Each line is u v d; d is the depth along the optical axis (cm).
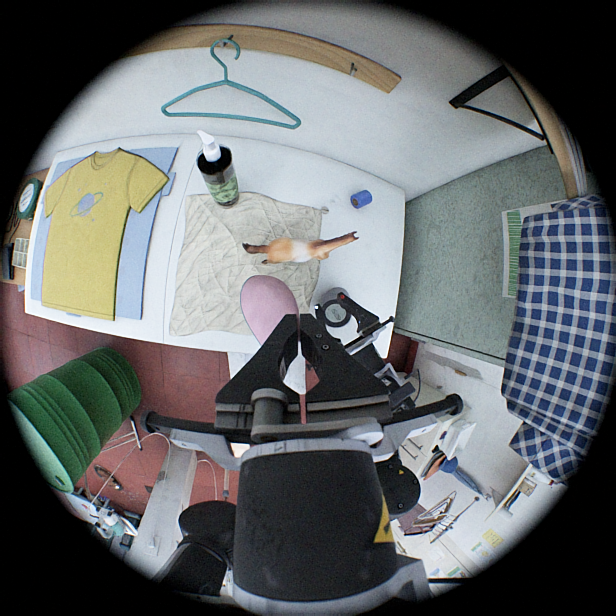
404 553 83.4
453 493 80.9
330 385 9.0
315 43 12.5
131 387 95.0
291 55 15.0
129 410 88.8
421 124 26.8
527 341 14.0
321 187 47.5
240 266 44.2
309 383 144.7
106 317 33.2
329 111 29.6
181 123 30.4
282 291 20.5
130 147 29.5
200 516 15.3
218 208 40.8
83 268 29.5
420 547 75.3
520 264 15.1
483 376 94.6
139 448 104.3
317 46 13.1
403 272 64.2
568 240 8.5
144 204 33.4
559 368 9.4
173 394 115.1
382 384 8.9
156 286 38.5
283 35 10.9
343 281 52.2
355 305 33.2
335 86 22.4
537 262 12.8
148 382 108.5
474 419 91.9
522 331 15.0
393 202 54.6
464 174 37.1
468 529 52.5
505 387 15.5
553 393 9.4
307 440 5.3
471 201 36.5
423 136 30.2
